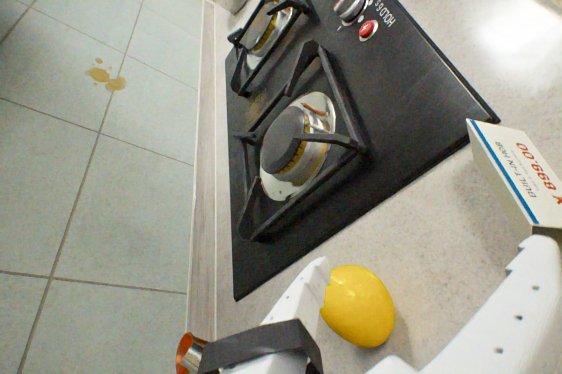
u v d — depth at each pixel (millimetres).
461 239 270
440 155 302
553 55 257
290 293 122
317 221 409
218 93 939
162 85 839
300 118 463
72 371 404
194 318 532
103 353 434
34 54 645
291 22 619
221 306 552
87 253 493
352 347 322
